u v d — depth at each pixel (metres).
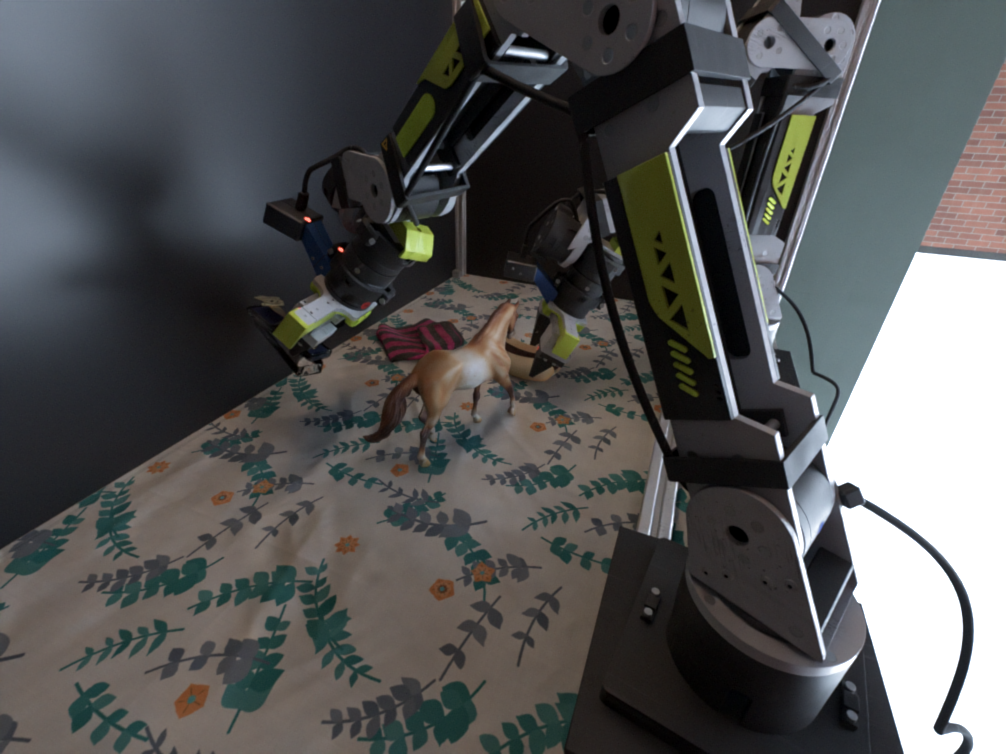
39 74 0.389
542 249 0.604
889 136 1.271
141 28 0.448
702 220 0.275
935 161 1.259
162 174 0.493
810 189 0.820
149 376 0.525
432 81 0.312
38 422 0.439
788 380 0.642
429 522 0.474
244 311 0.622
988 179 5.642
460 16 0.275
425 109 0.327
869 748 0.269
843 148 1.317
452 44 0.289
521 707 0.330
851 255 1.419
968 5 1.119
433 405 0.508
